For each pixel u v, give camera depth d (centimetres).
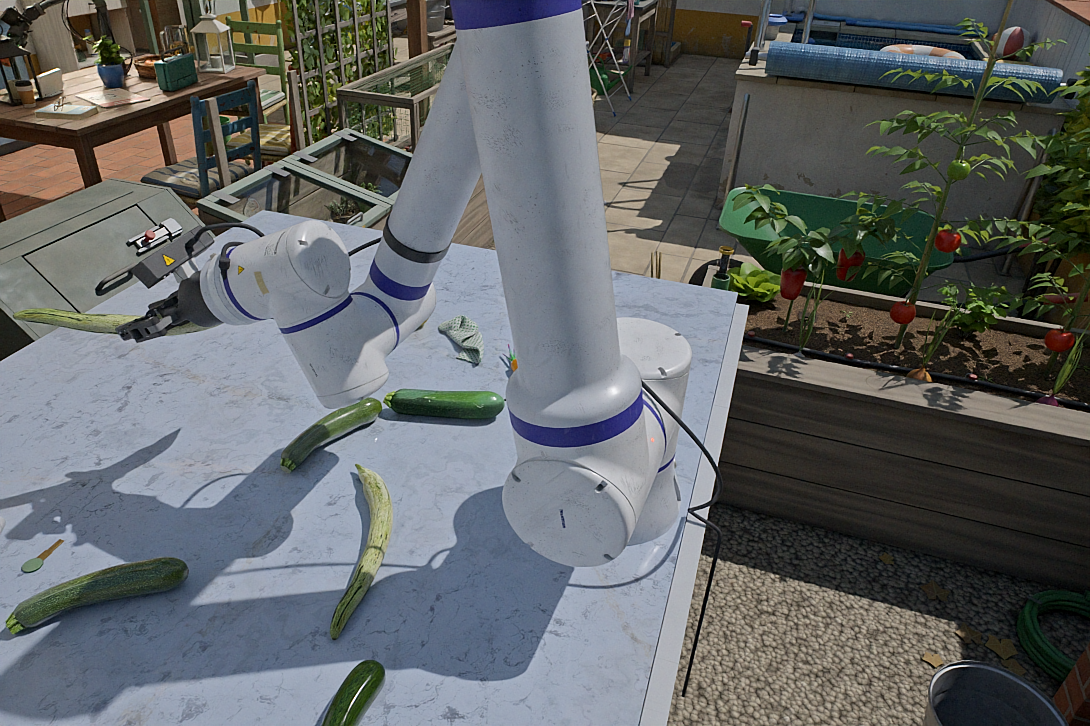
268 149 387.0
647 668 95.3
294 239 91.7
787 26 576.1
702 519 116.6
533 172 71.4
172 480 120.5
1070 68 409.3
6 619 97.7
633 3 611.0
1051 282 370.9
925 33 573.3
